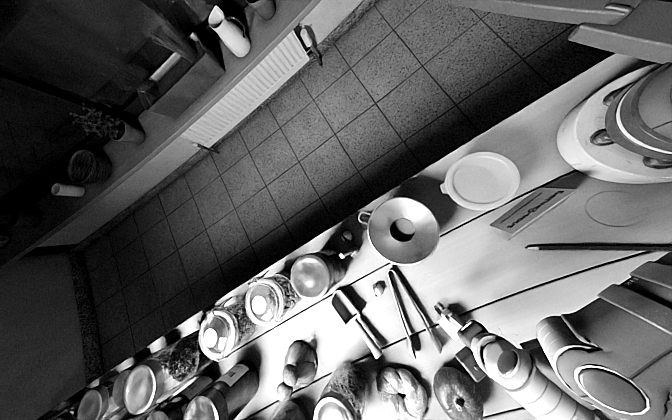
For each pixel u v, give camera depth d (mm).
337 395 436
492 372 258
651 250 394
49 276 1952
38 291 1876
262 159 1618
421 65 1300
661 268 189
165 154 1633
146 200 1945
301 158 1508
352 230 559
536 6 359
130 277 1928
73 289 2001
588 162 402
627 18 340
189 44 1138
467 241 474
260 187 1598
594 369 184
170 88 1130
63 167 1485
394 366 498
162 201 1913
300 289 458
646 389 177
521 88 1130
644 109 333
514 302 441
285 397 485
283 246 1484
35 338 1763
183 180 1861
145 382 510
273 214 1537
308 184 1469
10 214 1492
